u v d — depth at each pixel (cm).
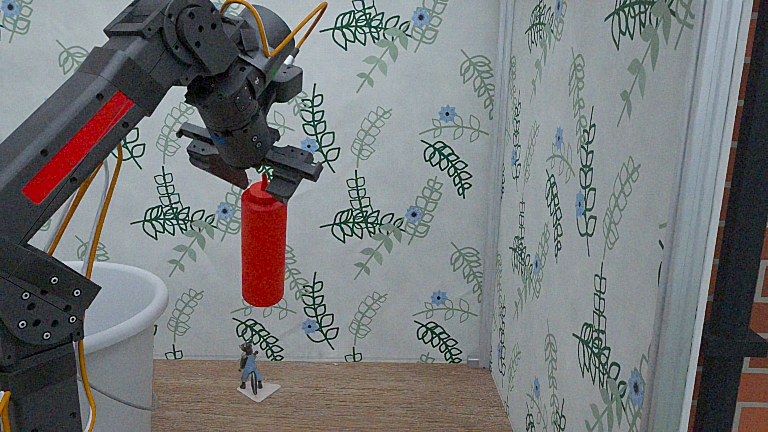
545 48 83.9
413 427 98.5
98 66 50.2
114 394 68.4
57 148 47.2
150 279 80.1
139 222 112.5
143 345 72.1
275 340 118.1
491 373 115.8
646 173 52.7
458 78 107.2
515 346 97.6
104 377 66.6
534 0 90.1
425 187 111.6
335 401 105.4
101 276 85.0
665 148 49.4
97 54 51.4
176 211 112.1
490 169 110.2
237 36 58.7
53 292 46.9
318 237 113.5
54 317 47.4
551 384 78.5
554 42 79.8
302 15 104.5
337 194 111.7
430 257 114.6
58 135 47.1
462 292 116.3
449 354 119.2
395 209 112.4
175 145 109.3
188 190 111.2
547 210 81.5
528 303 90.2
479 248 114.3
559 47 77.7
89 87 48.8
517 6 100.5
